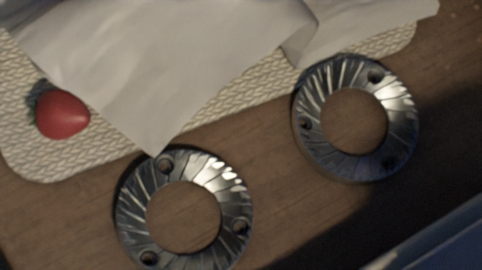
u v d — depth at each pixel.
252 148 0.495
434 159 0.510
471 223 0.444
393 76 0.509
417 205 0.499
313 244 0.483
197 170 0.480
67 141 0.476
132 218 0.466
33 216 0.464
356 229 0.489
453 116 0.521
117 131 0.482
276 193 0.489
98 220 0.469
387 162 0.504
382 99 0.510
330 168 0.488
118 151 0.479
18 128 0.474
